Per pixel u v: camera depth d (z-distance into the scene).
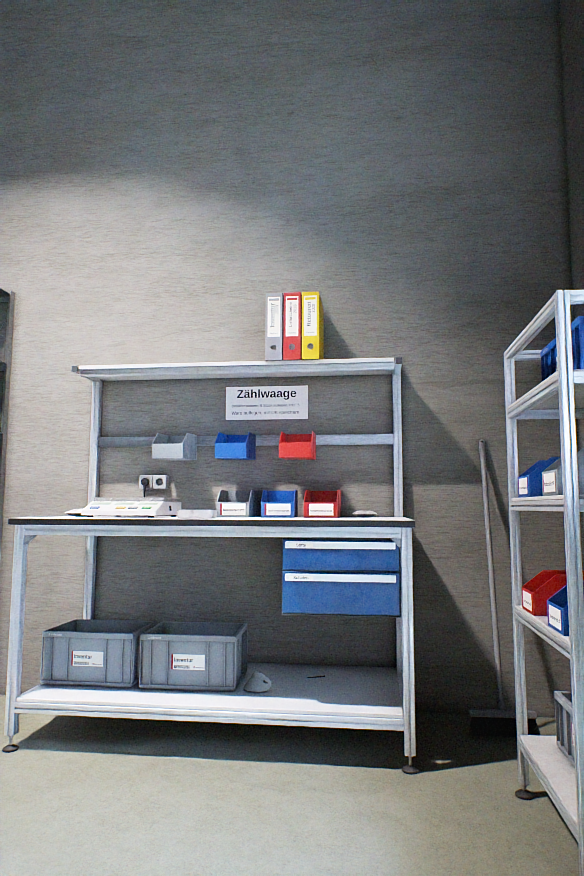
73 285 3.370
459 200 3.163
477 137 3.188
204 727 2.705
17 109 3.530
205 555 3.122
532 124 3.160
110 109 3.459
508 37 3.226
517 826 1.873
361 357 3.136
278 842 1.780
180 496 3.170
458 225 3.150
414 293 3.139
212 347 3.236
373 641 2.978
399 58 3.286
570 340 1.584
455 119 3.212
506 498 2.976
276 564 3.074
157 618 3.116
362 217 3.215
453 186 3.175
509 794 2.082
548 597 1.905
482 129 3.189
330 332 3.169
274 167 3.304
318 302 2.892
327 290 3.195
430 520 3.008
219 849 1.742
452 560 2.975
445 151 3.200
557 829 1.856
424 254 3.154
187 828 1.855
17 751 2.434
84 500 3.229
